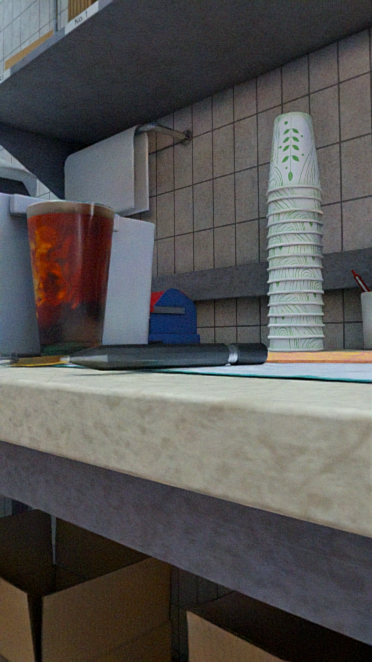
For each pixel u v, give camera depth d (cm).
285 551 18.7
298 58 103.6
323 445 13.7
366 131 93.7
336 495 13.4
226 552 20.6
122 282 69.3
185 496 22.2
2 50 191.1
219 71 108.5
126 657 84.0
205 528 21.4
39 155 140.3
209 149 120.0
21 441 24.7
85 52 100.6
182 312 108.7
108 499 25.9
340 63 97.3
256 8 87.6
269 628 55.1
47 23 169.4
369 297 82.5
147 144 121.7
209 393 17.7
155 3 86.0
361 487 13.0
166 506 23.0
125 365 28.6
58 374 28.8
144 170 122.3
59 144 144.4
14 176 128.3
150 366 29.5
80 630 77.7
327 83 99.2
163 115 129.7
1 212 57.2
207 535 21.3
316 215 77.6
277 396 16.5
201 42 97.7
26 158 137.8
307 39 96.9
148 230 72.3
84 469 27.3
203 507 21.5
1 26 191.9
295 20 91.0
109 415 20.0
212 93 118.3
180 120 126.6
